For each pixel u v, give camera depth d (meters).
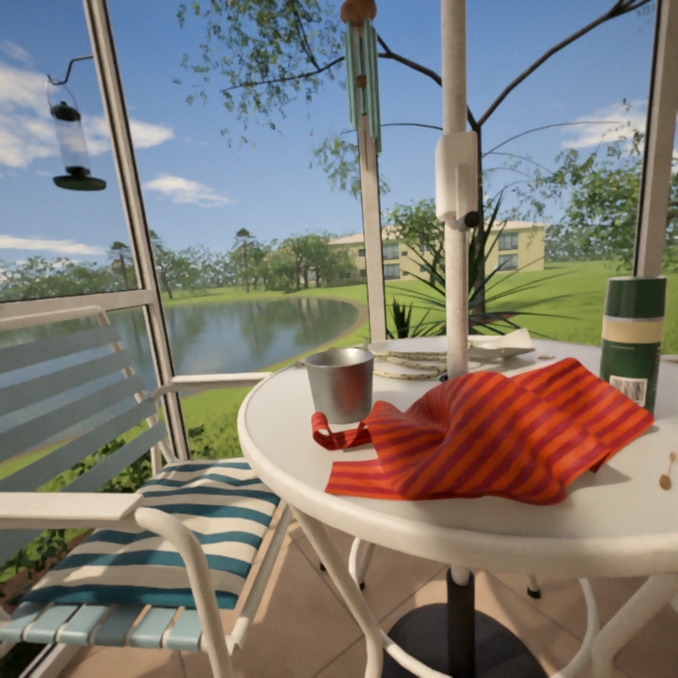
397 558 1.109
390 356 0.758
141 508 0.453
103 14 1.100
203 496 0.773
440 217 0.554
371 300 1.168
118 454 0.865
